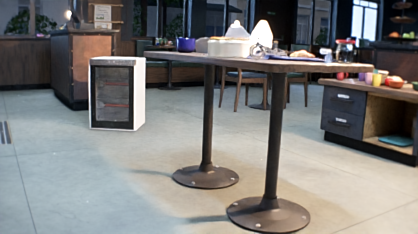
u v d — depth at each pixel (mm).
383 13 10470
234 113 4536
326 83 3170
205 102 2222
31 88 6078
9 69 5842
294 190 2154
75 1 6191
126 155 2716
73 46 4173
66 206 1820
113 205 1868
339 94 3094
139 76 3515
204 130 2254
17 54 5865
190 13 7368
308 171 2495
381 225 1712
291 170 2509
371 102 2914
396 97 2652
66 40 4294
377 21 10610
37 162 2457
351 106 2994
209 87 2199
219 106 4912
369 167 2601
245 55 1612
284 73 1665
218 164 2593
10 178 2137
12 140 2971
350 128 3017
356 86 2902
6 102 4780
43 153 2663
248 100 5643
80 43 4207
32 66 6025
